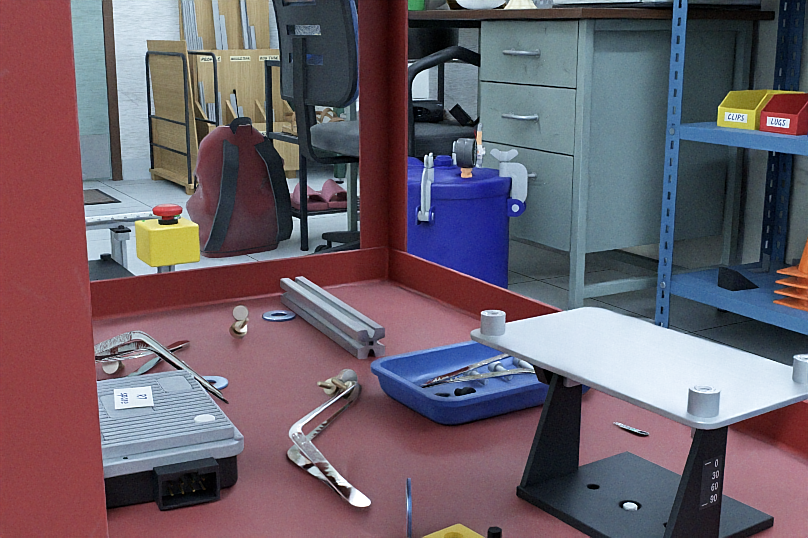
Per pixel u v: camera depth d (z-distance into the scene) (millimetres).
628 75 2351
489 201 2227
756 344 2377
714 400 381
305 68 2720
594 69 2298
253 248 3308
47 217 205
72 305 211
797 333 2462
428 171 2185
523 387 585
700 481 424
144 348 652
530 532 457
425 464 528
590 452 543
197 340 734
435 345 724
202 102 4758
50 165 203
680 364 442
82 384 216
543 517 471
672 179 2302
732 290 2250
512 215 2292
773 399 400
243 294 843
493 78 2549
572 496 481
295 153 4900
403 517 471
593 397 623
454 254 2221
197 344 725
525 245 3444
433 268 839
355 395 609
